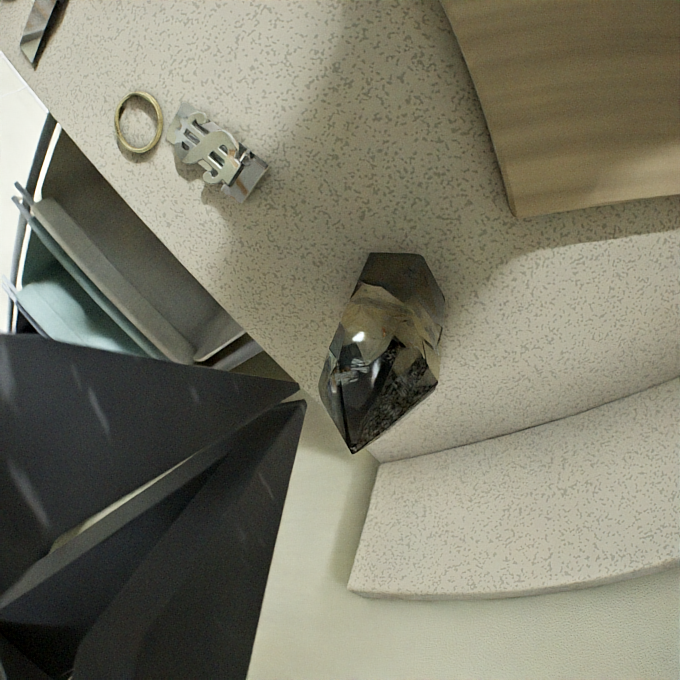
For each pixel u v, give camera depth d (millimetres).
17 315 597
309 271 164
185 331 512
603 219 110
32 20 83
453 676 128
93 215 435
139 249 487
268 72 107
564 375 164
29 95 829
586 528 129
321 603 213
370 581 185
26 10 81
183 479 59
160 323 476
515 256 133
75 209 412
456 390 190
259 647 207
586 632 106
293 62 103
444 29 84
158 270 504
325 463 329
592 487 141
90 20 91
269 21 92
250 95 114
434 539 182
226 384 53
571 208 102
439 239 138
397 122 111
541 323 149
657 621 86
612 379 156
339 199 137
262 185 140
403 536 196
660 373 143
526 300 144
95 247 422
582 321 142
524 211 108
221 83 112
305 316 183
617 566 106
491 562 150
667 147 74
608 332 140
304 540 270
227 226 158
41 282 560
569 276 130
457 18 72
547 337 153
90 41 99
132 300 450
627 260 116
